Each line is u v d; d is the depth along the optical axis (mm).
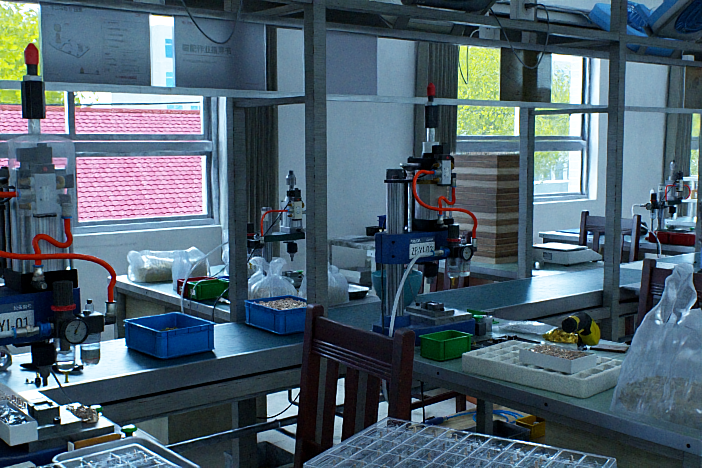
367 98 2859
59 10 2210
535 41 3672
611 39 3283
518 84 3325
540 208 7095
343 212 5813
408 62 6071
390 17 3206
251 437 3013
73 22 2235
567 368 2032
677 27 3579
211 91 2496
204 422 3687
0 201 1503
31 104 1516
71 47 2237
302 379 2186
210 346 2443
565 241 5522
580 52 3540
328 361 2118
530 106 3373
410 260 2488
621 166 3383
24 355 2408
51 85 2209
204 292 3239
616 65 3330
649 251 5056
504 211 4189
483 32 3503
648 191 8052
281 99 2577
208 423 3699
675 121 8060
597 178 7546
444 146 2498
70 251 1552
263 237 3284
